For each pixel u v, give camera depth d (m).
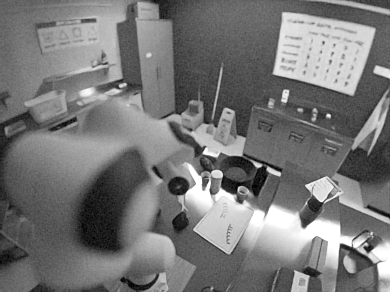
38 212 0.117
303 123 1.816
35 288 0.473
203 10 2.406
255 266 0.510
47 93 1.986
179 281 0.577
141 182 0.144
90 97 2.501
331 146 1.717
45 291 0.476
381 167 1.596
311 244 0.544
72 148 0.145
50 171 0.123
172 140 0.348
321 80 1.907
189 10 2.539
